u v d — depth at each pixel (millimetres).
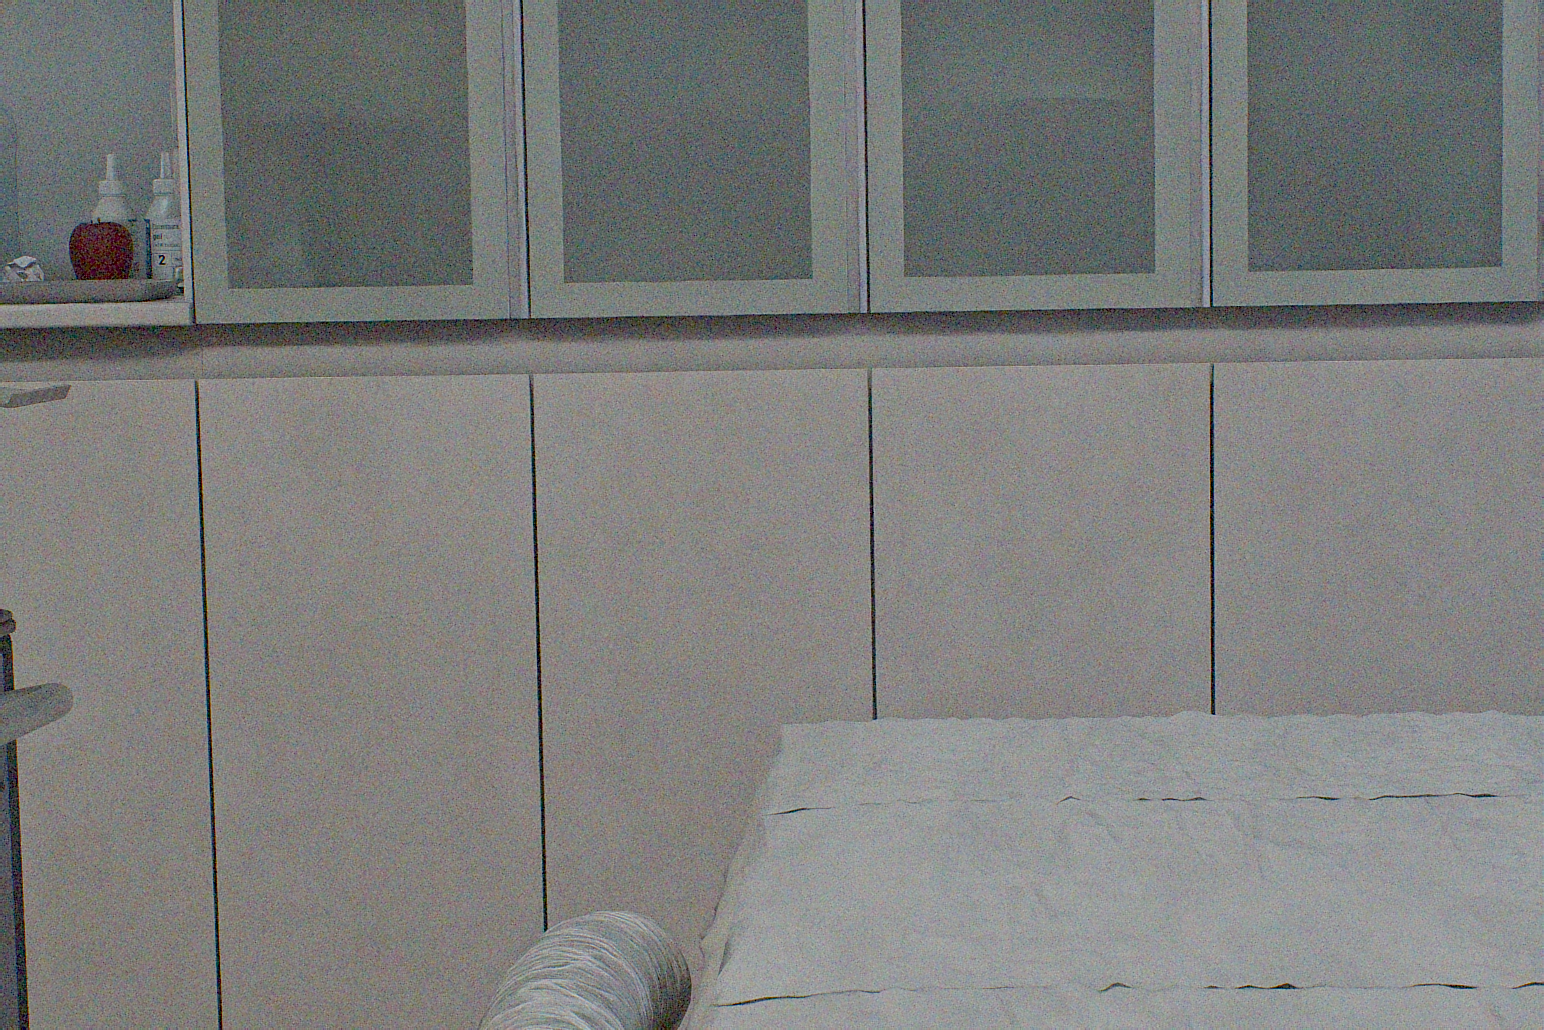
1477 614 3335
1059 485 3342
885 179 3316
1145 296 3315
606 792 3401
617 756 3396
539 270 3343
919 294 3327
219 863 3429
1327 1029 1443
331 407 3371
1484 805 1956
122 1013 3452
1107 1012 1474
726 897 1836
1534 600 3331
